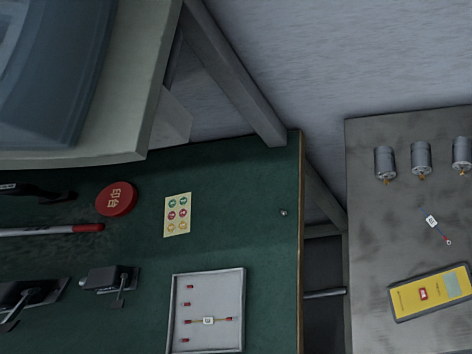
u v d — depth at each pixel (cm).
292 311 69.6
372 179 77.7
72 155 34.9
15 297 68.2
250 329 68.4
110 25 41.4
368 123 83.0
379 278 69.7
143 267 72.9
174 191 79.5
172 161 82.4
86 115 36.7
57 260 73.8
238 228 76.0
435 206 75.1
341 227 134.5
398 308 64.5
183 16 49.6
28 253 74.6
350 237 72.9
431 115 83.6
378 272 70.2
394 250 71.8
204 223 76.5
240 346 65.8
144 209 77.9
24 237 75.9
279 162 81.8
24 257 74.3
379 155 75.2
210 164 81.9
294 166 81.3
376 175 75.2
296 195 78.7
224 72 60.8
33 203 78.8
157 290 71.1
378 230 73.4
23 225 76.9
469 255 71.2
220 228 76.1
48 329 69.0
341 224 131.7
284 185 79.6
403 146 80.6
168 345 65.7
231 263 73.2
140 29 41.4
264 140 80.3
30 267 73.5
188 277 71.8
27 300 68.5
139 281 71.8
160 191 79.5
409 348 65.0
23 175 81.3
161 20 41.9
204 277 71.8
